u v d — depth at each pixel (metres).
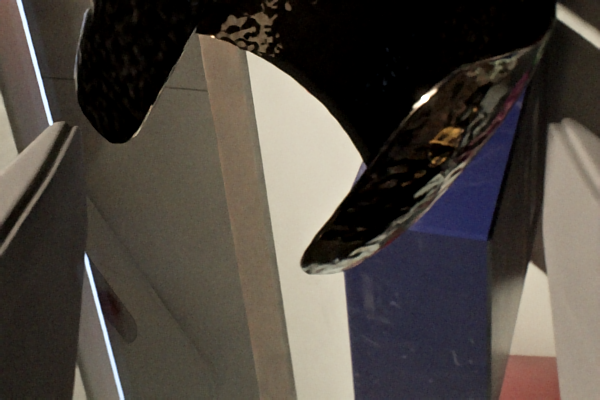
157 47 0.168
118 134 0.181
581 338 0.102
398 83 0.201
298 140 0.509
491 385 0.372
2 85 0.270
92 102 0.185
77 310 0.118
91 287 0.317
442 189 0.173
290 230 0.540
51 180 0.108
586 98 0.444
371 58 0.205
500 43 0.180
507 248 0.377
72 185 0.117
